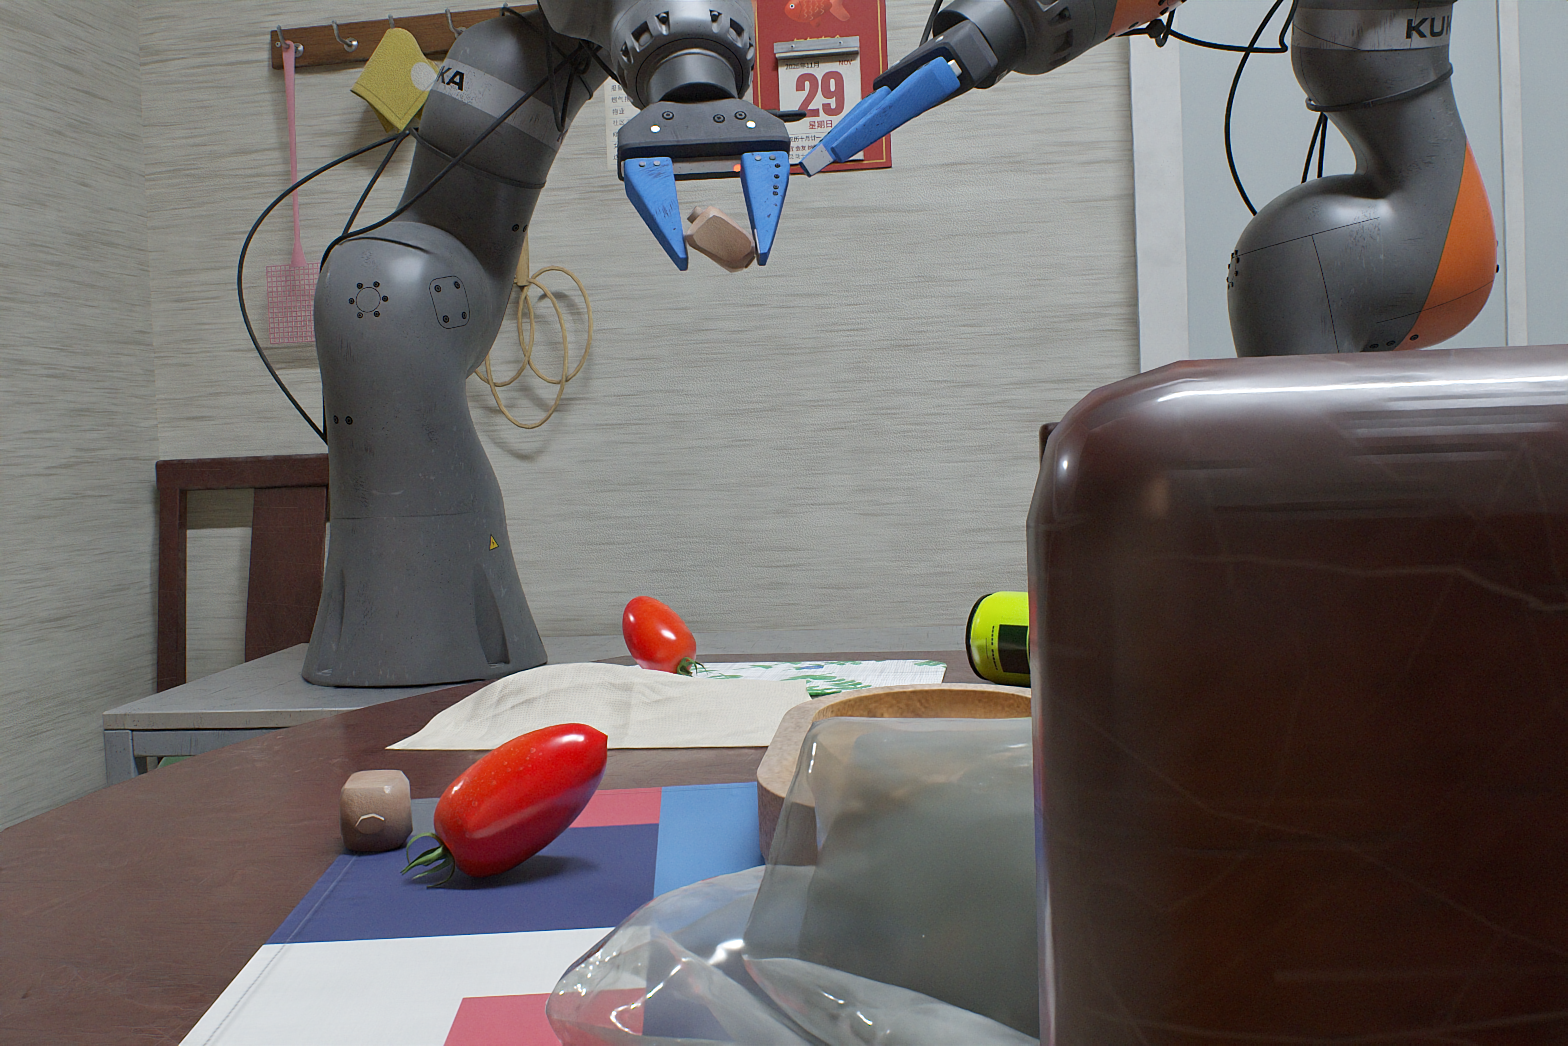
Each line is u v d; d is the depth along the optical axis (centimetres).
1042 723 7.6
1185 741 6.9
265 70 231.4
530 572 229.0
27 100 207.1
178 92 234.0
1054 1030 7.6
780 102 217.9
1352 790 6.8
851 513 220.6
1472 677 6.6
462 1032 39.3
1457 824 6.7
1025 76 213.0
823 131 217.1
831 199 218.4
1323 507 6.8
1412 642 6.7
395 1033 39.4
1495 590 6.6
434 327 139.1
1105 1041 7.2
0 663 198.6
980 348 216.2
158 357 237.0
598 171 223.8
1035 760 7.8
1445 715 6.7
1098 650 7.1
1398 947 6.8
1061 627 7.3
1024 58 101.4
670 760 73.6
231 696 137.0
